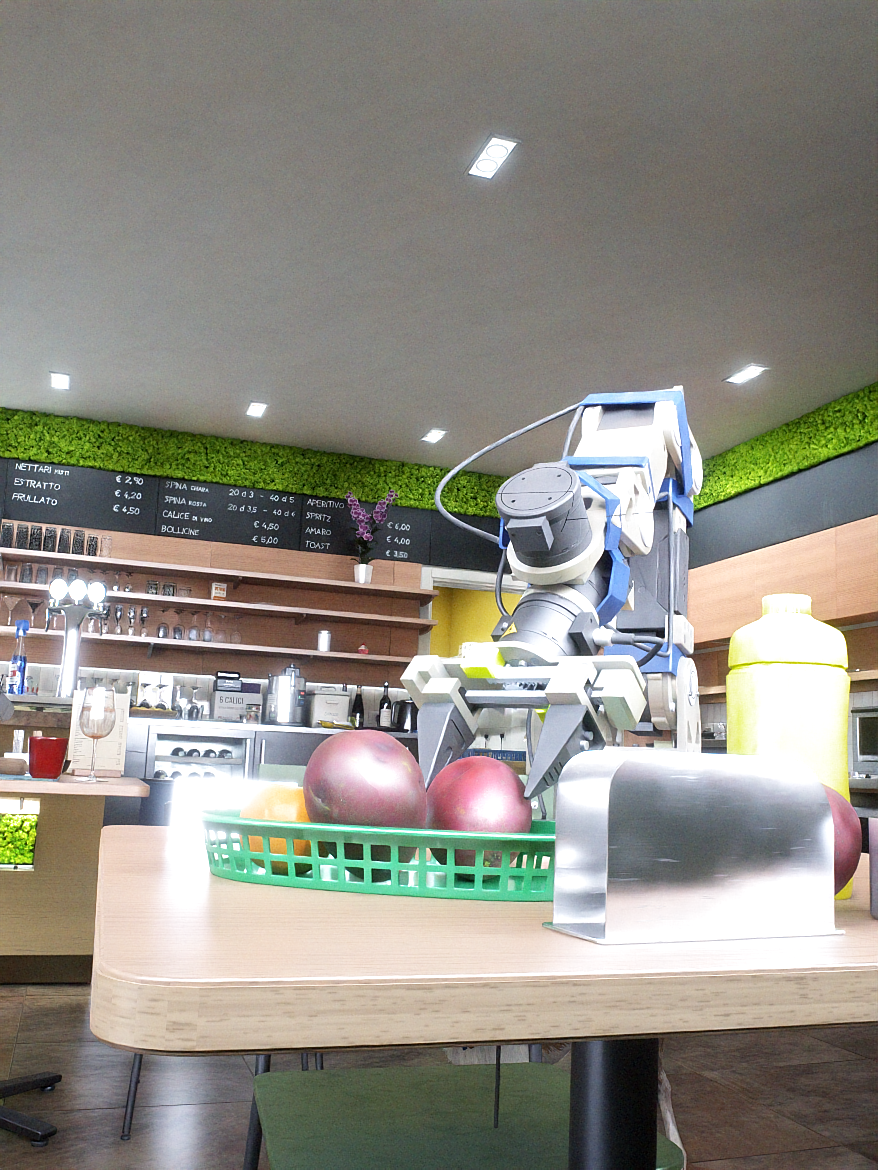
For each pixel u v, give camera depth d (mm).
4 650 6022
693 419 5915
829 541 5487
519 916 484
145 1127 2274
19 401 6076
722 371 5193
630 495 746
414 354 5151
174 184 3685
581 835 465
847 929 479
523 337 4892
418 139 3362
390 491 6606
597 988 356
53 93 3182
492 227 3900
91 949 3695
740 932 443
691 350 4953
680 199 3648
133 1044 314
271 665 6526
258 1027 320
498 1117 1103
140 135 3393
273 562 6624
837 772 606
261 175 3608
